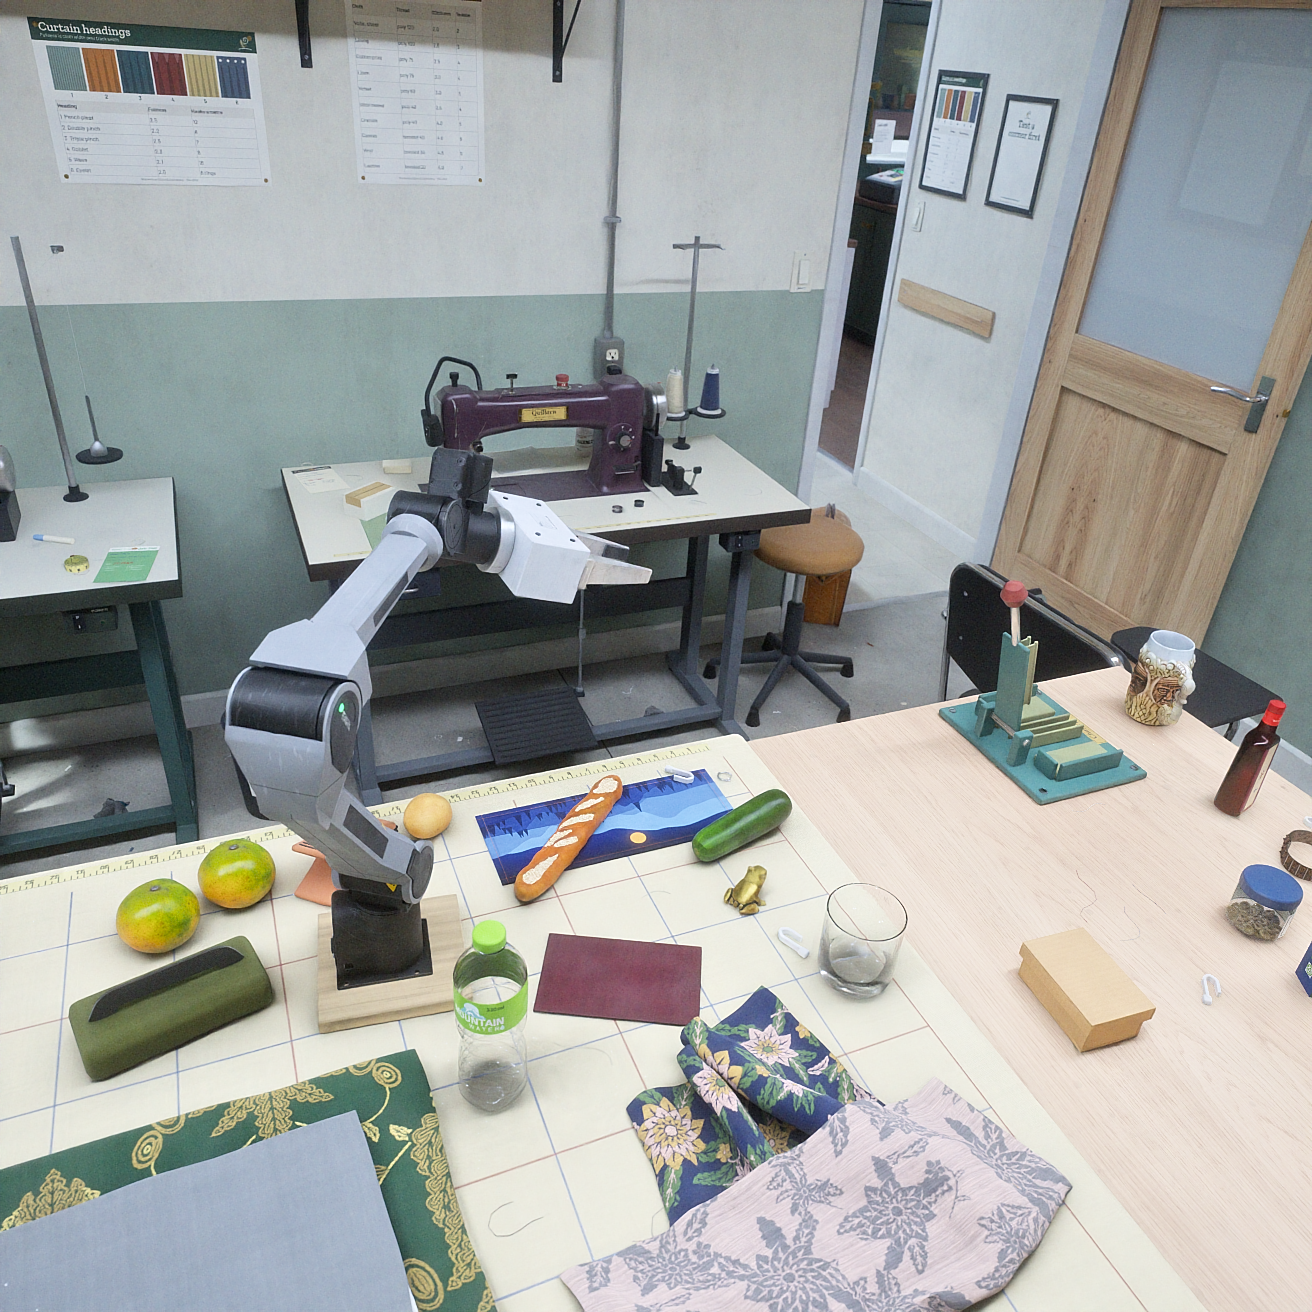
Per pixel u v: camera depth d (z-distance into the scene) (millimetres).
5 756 2721
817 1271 825
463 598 3046
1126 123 3035
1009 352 3824
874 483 4713
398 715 3007
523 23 2376
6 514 2106
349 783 2725
